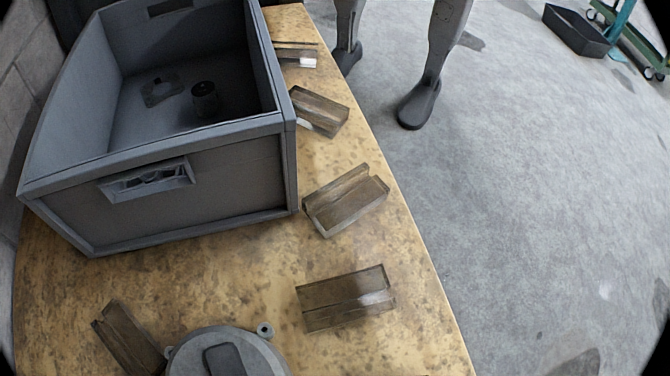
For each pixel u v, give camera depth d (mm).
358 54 831
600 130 817
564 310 497
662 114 1017
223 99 507
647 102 1038
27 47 403
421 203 620
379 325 337
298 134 478
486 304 511
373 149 471
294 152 301
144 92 513
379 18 1010
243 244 381
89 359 275
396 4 1092
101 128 424
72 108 329
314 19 978
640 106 989
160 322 318
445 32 577
